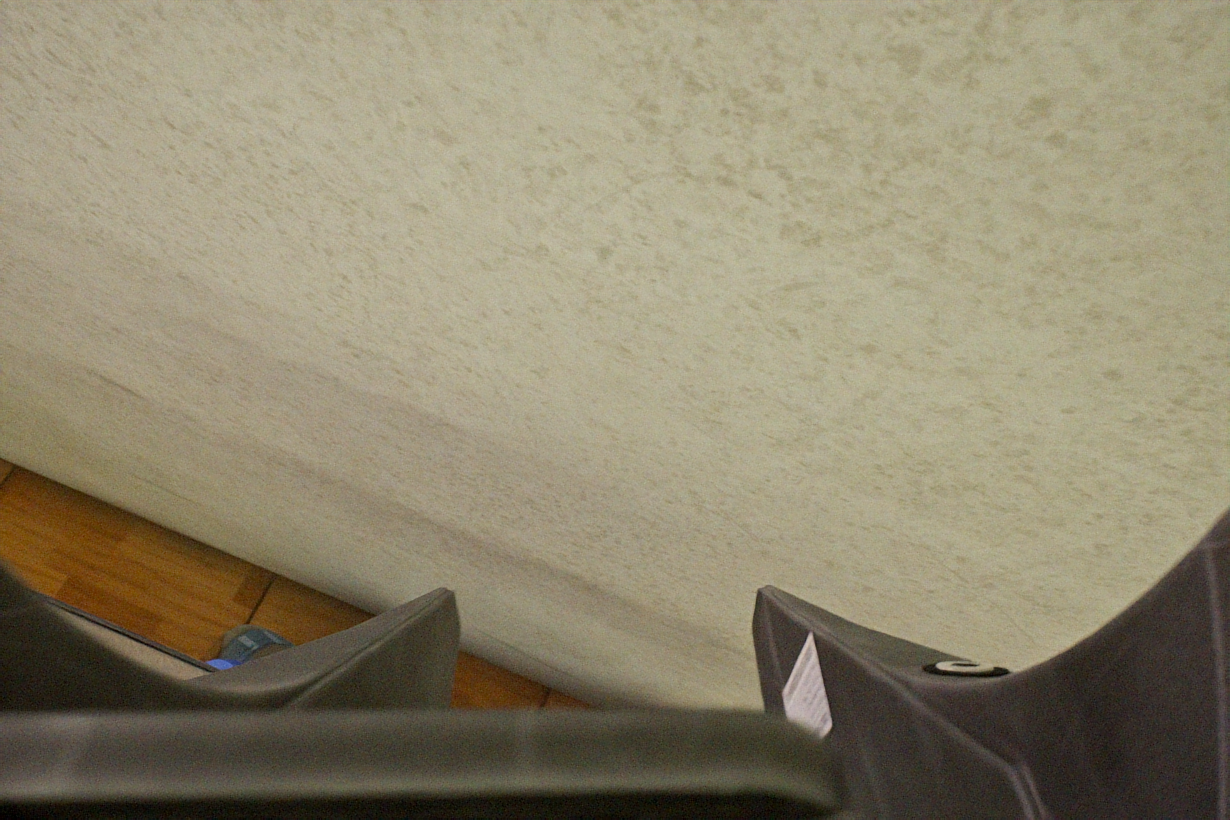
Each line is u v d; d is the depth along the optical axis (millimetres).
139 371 697
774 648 136
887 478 407
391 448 631
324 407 609
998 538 416
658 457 479
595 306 374
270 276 466
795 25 227
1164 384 289
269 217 413
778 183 276
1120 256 251
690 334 366
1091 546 392
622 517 577
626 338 387
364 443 643
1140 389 295
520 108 290
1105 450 330
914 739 81
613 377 421
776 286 319
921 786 79
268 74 323
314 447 698
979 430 348
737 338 356
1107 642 52
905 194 261
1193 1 188
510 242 357
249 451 780
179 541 1318
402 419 573
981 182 247
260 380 610
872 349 330
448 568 879
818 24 225
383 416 581
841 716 103
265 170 379
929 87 228
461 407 520
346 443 659
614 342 394
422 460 628
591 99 275
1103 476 344
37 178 469
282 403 635
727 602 646
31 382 861
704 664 828
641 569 655
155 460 955
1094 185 235
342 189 370
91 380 773
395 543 872
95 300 596
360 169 353
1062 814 58
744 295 330
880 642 103
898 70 227
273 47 309
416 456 625
